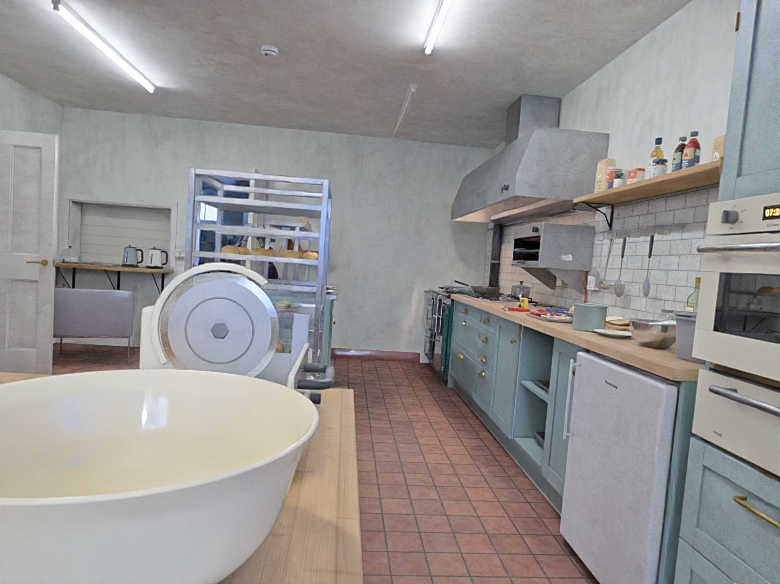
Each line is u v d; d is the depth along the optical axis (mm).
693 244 2380
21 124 4774
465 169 5864
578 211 3377
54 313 4429
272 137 5647
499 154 3925
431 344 5528
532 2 2648
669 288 2534
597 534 1874
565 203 3629
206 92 4572
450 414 3958
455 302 4734
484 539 2160
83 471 463
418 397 4395
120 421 492
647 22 2766
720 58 2297
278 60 3694
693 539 1439
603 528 1835
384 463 2898
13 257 4059
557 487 2337
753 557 1241
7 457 416
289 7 2892
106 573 274
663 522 1594
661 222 2635
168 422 507
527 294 4089
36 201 4050
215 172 2078
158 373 518
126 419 495
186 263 2093
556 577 1927
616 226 3076
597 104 3444
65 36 3542
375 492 2525
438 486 2647
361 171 5761
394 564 1933
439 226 5885
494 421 3331
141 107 5232
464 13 2814
